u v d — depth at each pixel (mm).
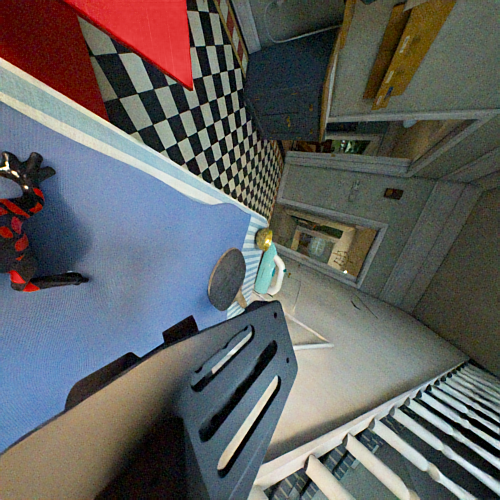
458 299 1319
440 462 1107
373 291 2074
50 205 93
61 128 88
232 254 316
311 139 1367
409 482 932
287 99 1062
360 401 403
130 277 151
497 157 1141
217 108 1008
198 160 998
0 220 68
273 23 911
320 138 1291
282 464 232
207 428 55
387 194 1857
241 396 53
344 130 5177
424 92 947
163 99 715
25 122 77
